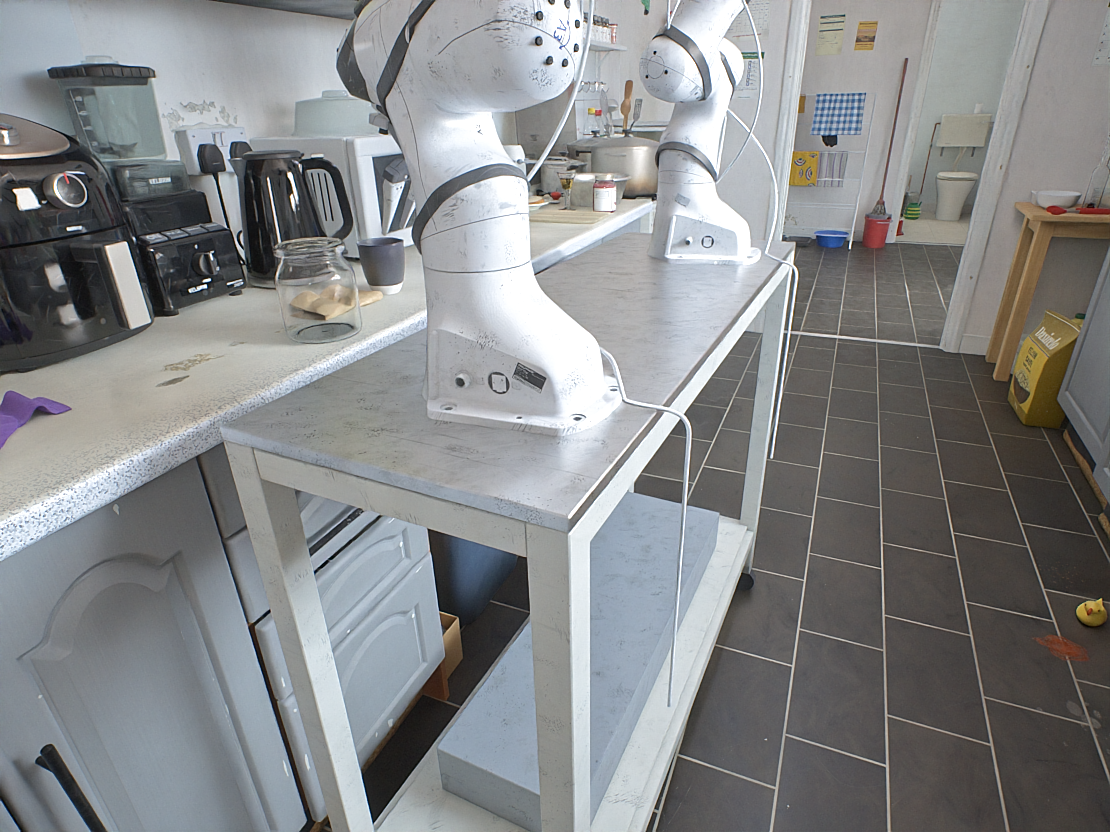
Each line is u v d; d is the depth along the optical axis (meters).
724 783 1.306
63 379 0.871
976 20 6.643
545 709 0.609
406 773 1.340
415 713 1.472
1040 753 1.350
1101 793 1.271
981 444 2.536
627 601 1.319
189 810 0.862
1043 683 1.509
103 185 0.933
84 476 0.640
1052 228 2.769
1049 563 1.891
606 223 1.898
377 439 0.623
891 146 5.607
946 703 1.466
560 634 0.558
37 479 0.635
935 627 1.674
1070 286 3.133
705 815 1.249
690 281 1.134
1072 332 2.518
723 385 3.108
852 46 5.509
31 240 0.843
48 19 1.066
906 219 7.073
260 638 0.921
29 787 0.666
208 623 0.842
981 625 1.677
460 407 0.662
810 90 5.755
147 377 0.871
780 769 1.331
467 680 1.553
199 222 1.182
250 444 0.646
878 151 5.745
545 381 0.625
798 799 1.273
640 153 2.311
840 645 1.627
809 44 5.620
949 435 2.608
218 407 0.779
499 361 0.634
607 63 3.339
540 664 0.586
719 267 1.223
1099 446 2.080
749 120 3.374
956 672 1.543
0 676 0.625
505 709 1.090
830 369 3.260
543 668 0.586
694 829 1.225
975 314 3.337
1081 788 1.281
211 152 1.318
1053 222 2.759
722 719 1.440
